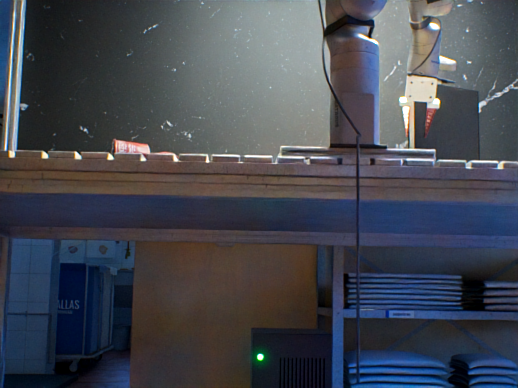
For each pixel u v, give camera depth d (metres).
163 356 2.933
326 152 1.342
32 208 1.919
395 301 2.578
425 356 2.662
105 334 6.476
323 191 1.327
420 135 1.891
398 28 2.631
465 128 1.960
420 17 1.721
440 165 1.329
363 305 2.570
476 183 1.337
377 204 1.708
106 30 2.598
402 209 1.796
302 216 1.995
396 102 2.594
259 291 2.988
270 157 1.322
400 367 2.551
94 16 2.603
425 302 2.586
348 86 1.358
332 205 1.742
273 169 1.319
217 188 1.330
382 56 2.615
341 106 1.332
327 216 1.983
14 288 5.423
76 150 2.536
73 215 2.077
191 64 2.590
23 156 1.309
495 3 2.655
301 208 1.813
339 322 2.533
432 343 2.998
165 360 2.931
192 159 1.317
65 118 2.550
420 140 1.889
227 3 2.625
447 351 2.997
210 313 2.966
